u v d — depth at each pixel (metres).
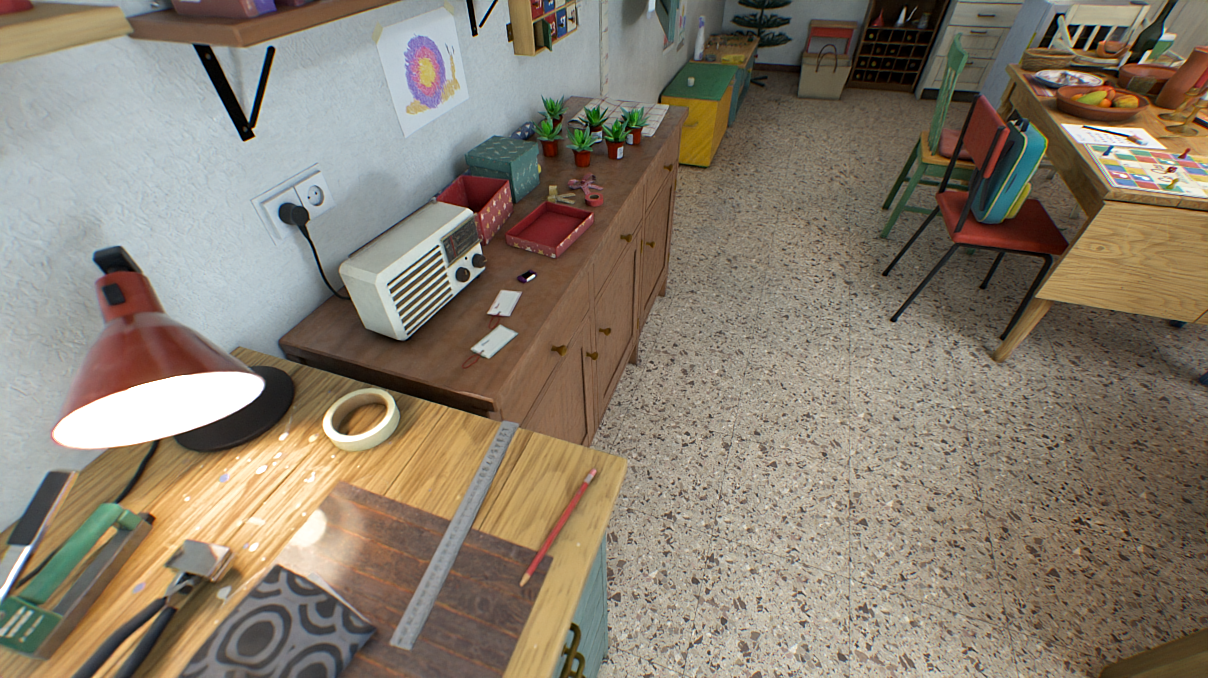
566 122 1.720
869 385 1.959
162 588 0.571
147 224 0.708
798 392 1.942
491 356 0.890
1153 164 1.616
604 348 1.538
